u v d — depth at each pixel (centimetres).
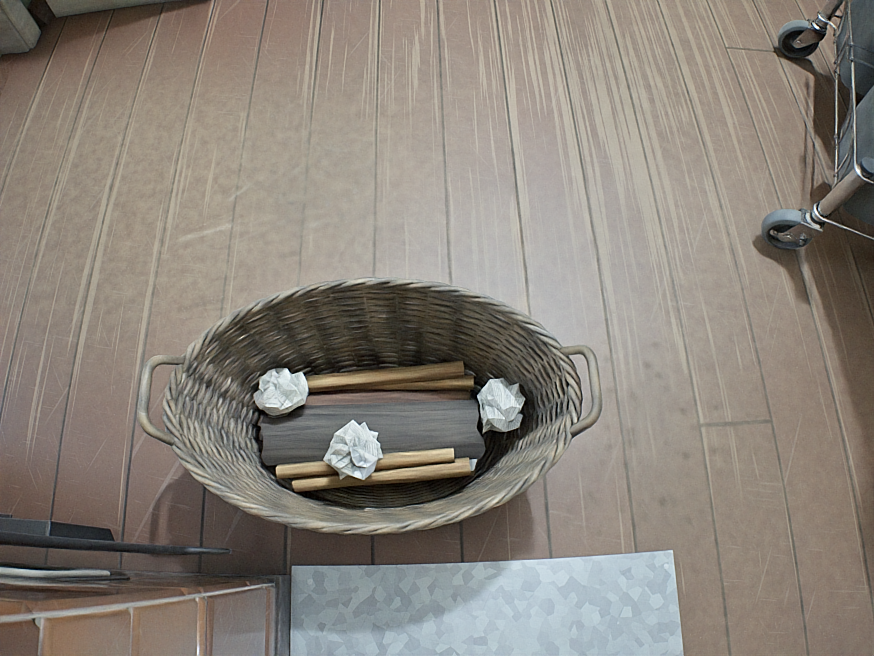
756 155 98.2
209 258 89.9
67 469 77.5
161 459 78.3
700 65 106.1
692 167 96.9
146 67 105.4
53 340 84.7
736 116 101.5
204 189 94.6
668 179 95.8
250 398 74.6
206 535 74.7
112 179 95.6
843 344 85.1
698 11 112.1
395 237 91.3
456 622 71.0
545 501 76.7
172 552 59.6
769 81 105.1
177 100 102.0
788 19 112.5
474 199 93.9
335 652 69.5
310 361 78.1
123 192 94.6
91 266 89.4
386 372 76.5
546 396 67.4
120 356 83.8
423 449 72.2
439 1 111.5
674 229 92.2
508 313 64.5
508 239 91.2
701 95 103.1
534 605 71.8
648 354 84.4
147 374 57.5
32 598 26.5
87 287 88.0
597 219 92.7
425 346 77.7
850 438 79.6
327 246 90.6
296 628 70.5
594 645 69.9
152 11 111.6
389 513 68.8
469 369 78.7
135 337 85.0
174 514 75.6
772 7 113.7
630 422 80.7
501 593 72.3
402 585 72.6
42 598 27.0
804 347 84.9
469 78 103.6
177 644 38.8
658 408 81.4
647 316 86.6
